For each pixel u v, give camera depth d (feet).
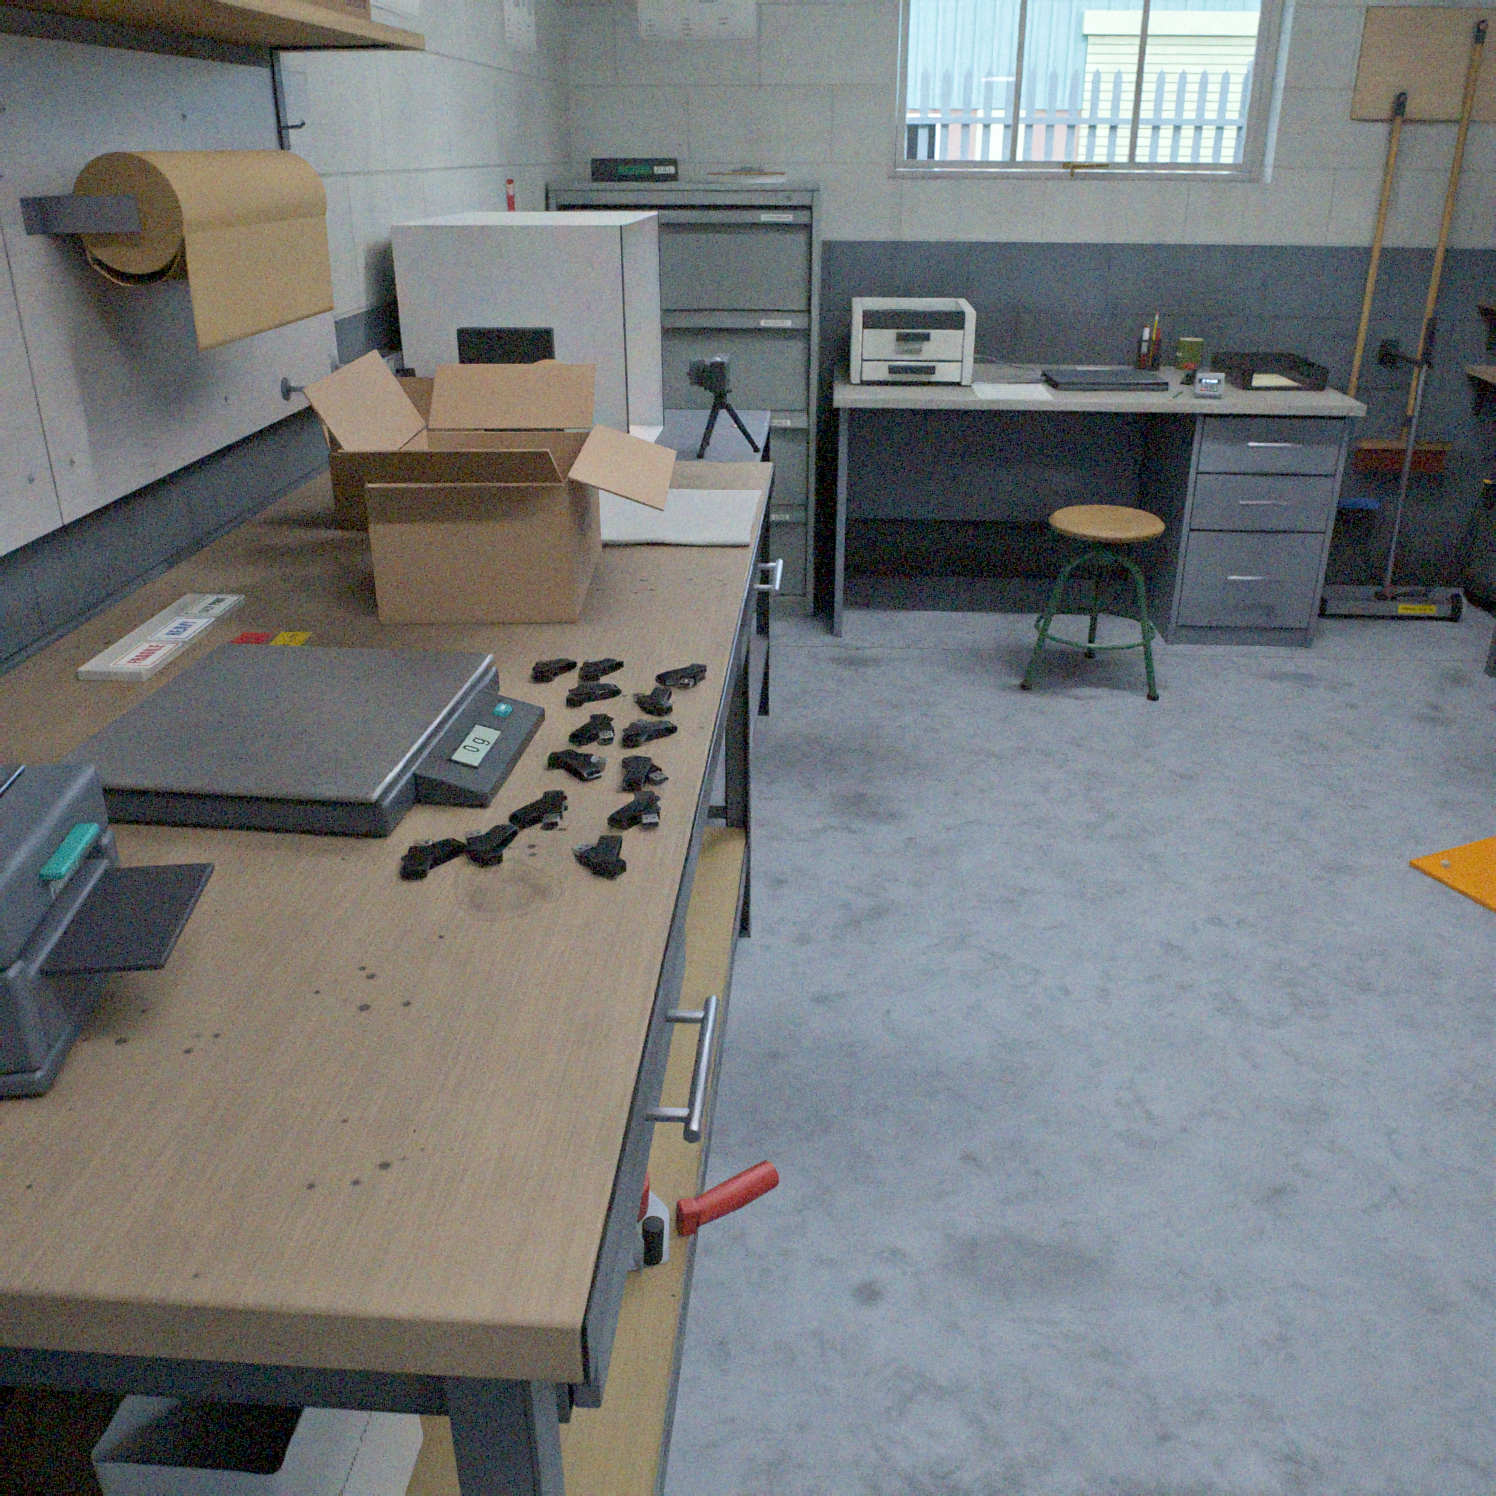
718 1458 4.985
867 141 13.453
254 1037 2.582
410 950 2.866
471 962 2.824
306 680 3.946
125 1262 2.052
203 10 4.529
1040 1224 6.087
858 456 14.609
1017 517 14.782
